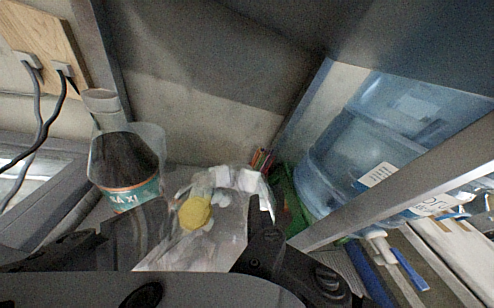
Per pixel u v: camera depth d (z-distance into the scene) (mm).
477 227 398
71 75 274
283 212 503
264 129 453
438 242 292
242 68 324
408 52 106
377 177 223
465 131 115
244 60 314
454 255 272
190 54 295
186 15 255
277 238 53
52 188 289
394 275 344
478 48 68
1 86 294
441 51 85
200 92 350
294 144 517
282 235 54
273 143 475
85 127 378
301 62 330
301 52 316
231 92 359
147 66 300
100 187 201
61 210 271
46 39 243
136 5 239
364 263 408
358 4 76
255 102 386
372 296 377
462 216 368
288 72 342
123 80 313
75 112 348
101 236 63
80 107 341
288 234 383
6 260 168
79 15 216
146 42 274
